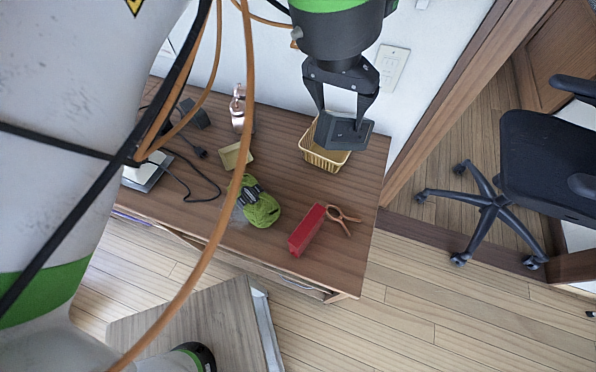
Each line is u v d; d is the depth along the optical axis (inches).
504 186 35.04
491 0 16.48
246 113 5.39
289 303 46.16
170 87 6.00
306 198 25.39
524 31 21.31
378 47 21.66
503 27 21.58
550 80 37.24
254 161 27.90
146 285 47.81
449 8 17.62
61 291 6.14
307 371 40.79
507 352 42.18
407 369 40.94
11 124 4.67
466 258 47.10
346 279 21.22
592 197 26.58
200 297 26.85
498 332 43.72
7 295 4.78
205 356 23.10
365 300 46.44
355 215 24.39
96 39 5.64
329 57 9.78
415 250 51.45
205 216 24.32
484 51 23.61
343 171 27.18
